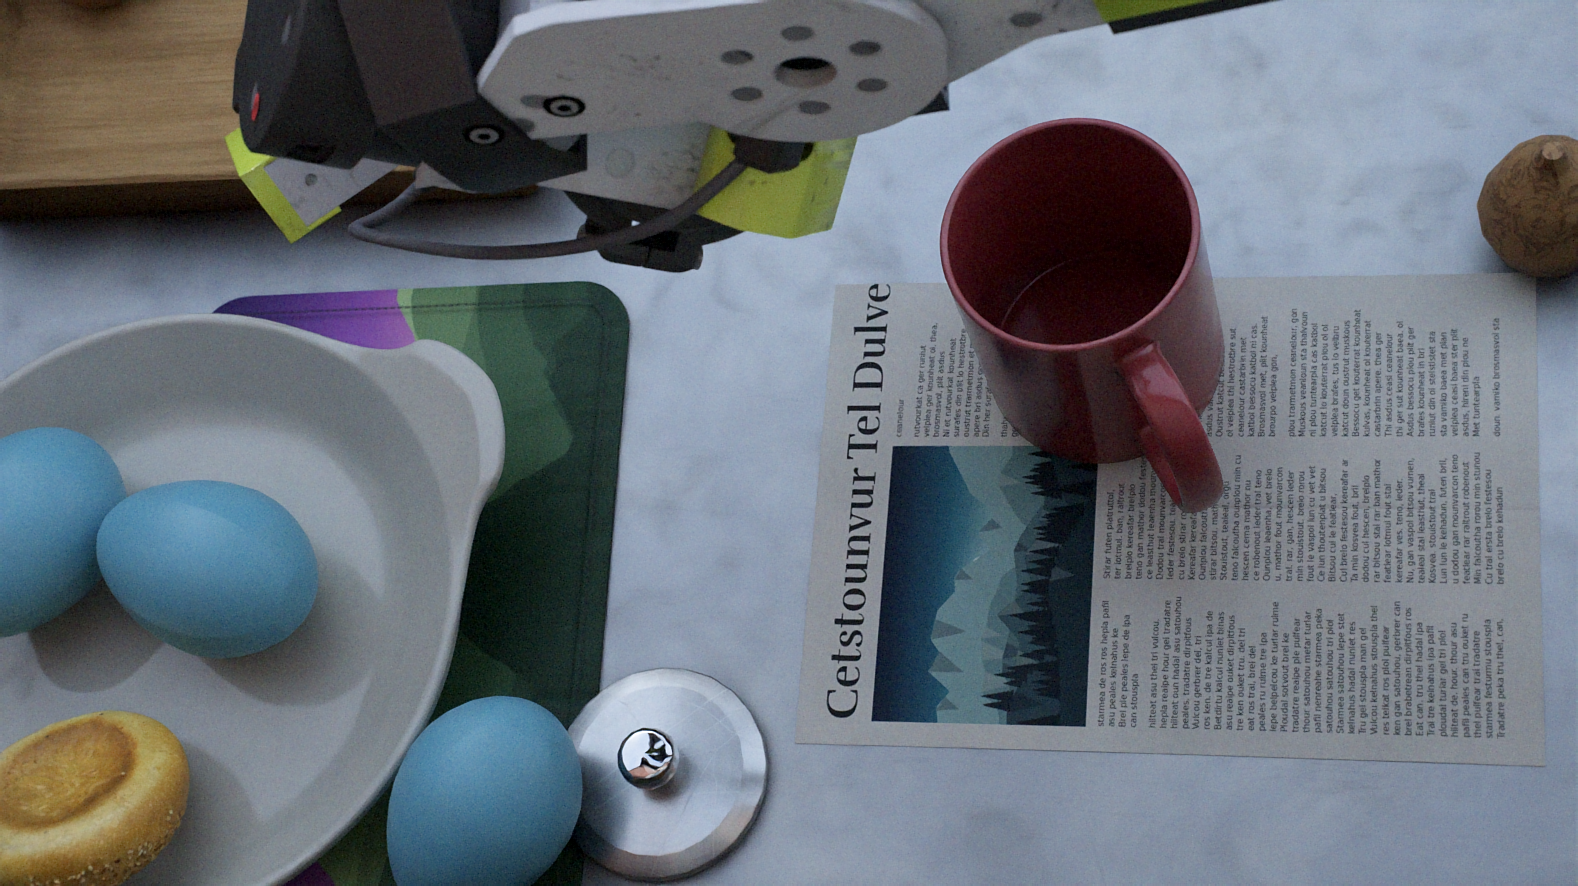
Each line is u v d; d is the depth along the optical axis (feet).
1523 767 2.756
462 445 2.998
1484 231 2.898
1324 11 3.130
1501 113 3.033
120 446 3.227
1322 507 2.903
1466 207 3.000
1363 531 2.883
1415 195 3.018
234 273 3.317
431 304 3.233
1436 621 2.830
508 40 1.640
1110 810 2.829
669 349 3.148
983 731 2.889
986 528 2.976
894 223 3.146
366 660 3.054
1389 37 3.099
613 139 1.839
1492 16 3.081
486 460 2.976
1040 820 2.841
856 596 2.979
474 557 3.093
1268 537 2.903
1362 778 2.786
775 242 3.171
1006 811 2.852
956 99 3.191
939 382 3.056
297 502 3.150
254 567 2.939
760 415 3.090
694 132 1.855
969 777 2.875
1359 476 2.907
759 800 2.900
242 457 3.188
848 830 2.881
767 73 1.675
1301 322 2.989
